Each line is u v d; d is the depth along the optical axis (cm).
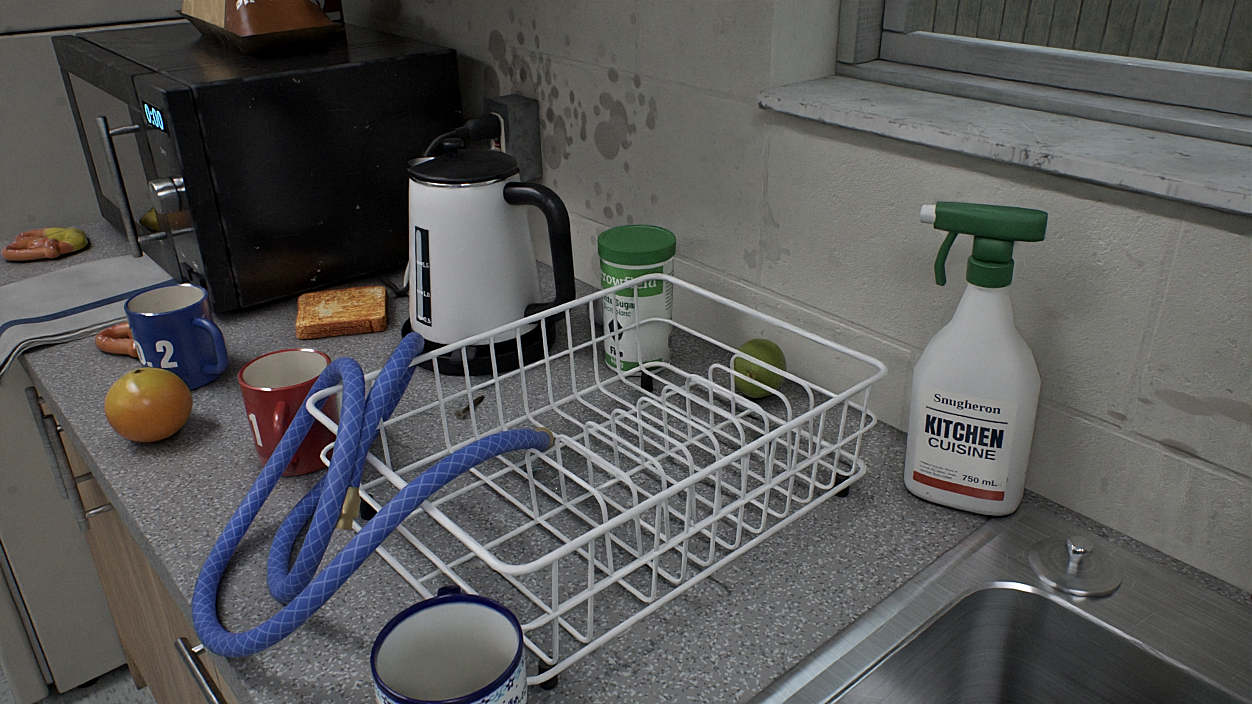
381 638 57.6
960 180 82.4
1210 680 66.2
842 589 74.8
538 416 98.7
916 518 82.8
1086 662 72.8
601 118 117.1
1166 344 73.4
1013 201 79.3
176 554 79.6
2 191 147.0
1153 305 73.2
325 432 89.2
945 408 79.8
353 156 123.1
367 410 70.1
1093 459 80.9
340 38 135.9
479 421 98.0
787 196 97.9
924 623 71.2
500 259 104.0
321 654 69.3
